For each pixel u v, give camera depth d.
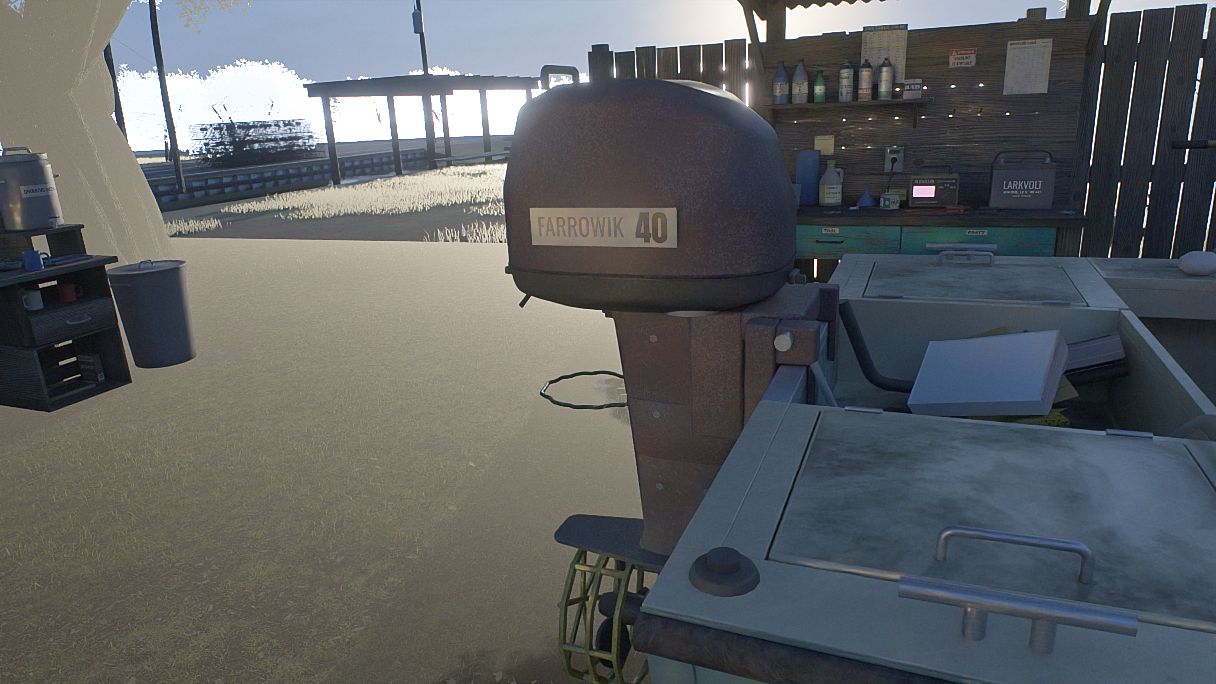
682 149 1.285
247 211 13.635
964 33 3.811
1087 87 4.013
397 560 2.625
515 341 5.066
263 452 3.550
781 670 0.641
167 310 4.839
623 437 3.508
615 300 1.389
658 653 0.690
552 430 3.607
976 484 0.884
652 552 1.674
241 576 2.577
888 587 0.715
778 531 0.811
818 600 0.702
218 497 3.139
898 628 0.659
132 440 3.768
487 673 2.071
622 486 3.056
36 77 6.054
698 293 1.331
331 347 5.152
